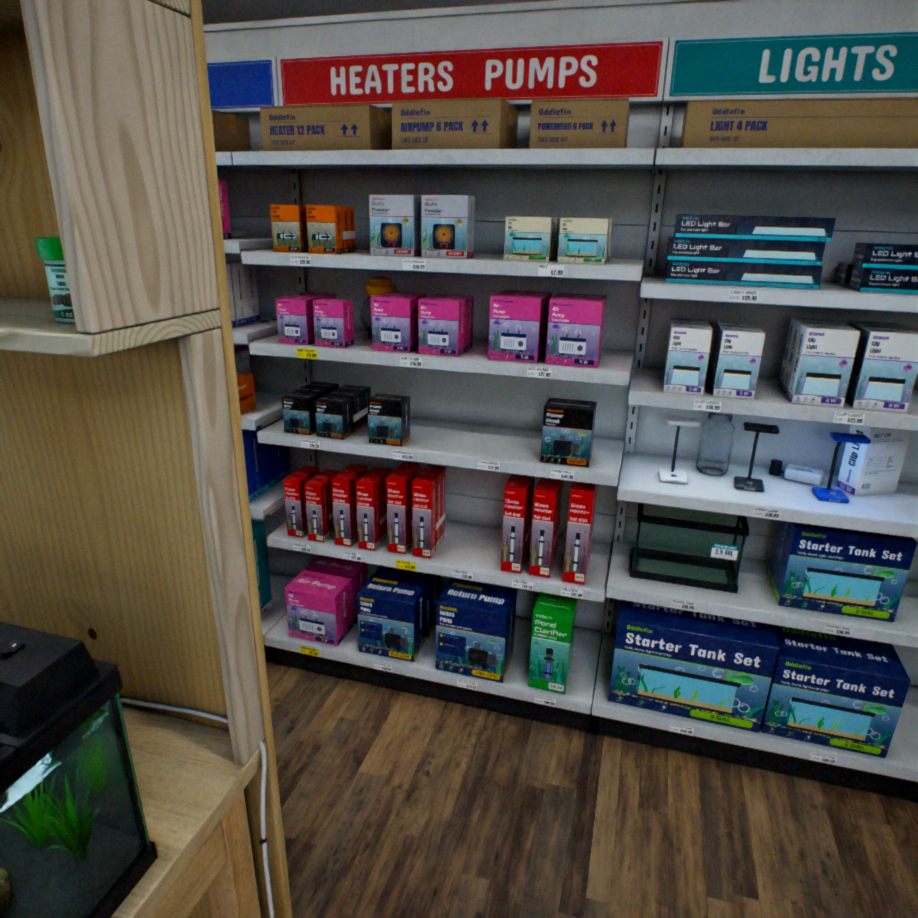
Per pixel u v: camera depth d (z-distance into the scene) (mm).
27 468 867
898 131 1452
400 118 1740
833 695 1815
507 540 2025
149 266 596
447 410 2266
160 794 819
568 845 1718
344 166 1970
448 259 1762
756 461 2029
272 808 957
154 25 566
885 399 1600
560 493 2046
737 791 1890
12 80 684
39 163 708
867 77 1594
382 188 2075
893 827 1780
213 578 767
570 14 1812
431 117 1715
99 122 524
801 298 1552
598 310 1715
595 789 1890
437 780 1910
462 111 1687
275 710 2167
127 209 563
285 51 2062
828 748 1865
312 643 2284
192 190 638
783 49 1623
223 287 703
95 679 622
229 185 2217
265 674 887
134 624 909
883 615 1799
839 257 1785
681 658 1913
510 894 1589
